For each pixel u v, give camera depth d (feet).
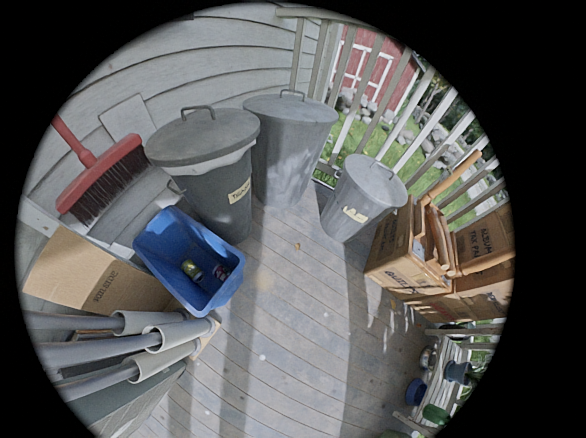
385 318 1.990
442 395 0.993
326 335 1.914
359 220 1.807
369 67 0.939
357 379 1.632
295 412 1.466
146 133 0.996
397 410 1.320
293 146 1.499
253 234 2.512
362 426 1.287
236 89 1.415
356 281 2.238
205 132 0.817
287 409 1.487
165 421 1.269
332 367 1.728
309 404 1.512
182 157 0.770
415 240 1.421
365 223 1.829
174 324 1.099
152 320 1.185
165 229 1.727
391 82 0.939
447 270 1.084
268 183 2.193
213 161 0.903
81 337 0.670
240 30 0.752
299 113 1.199
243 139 0.857
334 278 2.252
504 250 0.503
